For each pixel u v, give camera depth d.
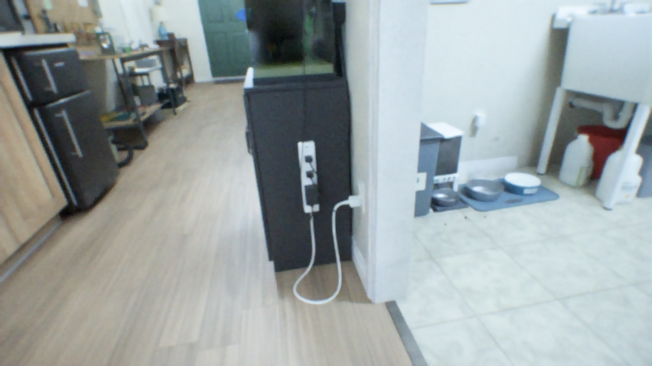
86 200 1.792
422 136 1.459
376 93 0.842
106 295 1.244
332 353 0.982
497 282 1.216
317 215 1.245
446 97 1.839
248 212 1.762
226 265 1.372
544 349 0.964
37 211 1.511
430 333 1.030
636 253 1.327
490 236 1.474
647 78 1.367
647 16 1.328
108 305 1.198
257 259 1.399
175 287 1.267
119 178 2.261
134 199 1.962
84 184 1.791
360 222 1.212
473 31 1.715
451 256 1.361
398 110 0.867
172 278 1.314
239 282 1.276
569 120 2.060
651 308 1.079
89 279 1.331
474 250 1.389
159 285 1.281
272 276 1.299
